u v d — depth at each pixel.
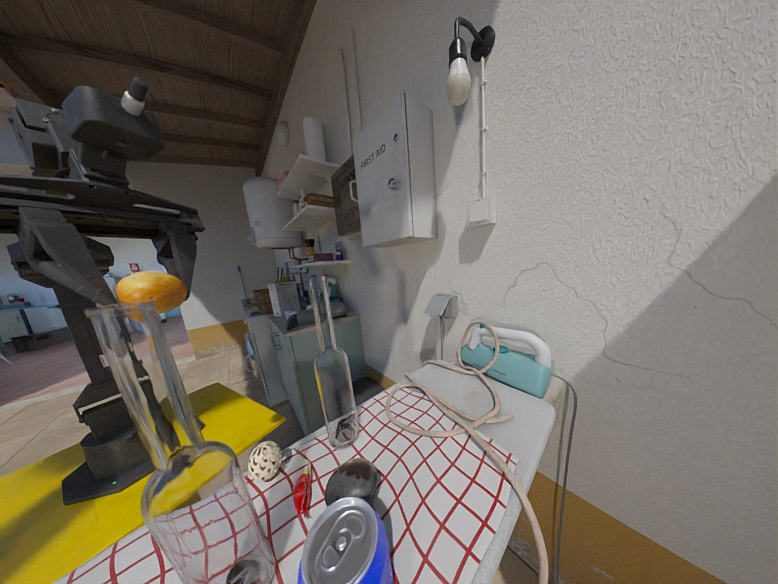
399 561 0.202
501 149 0.532
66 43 1.033
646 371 0.406
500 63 0.491
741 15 0.246
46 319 4.710
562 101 0.421
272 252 3.328
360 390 1.215
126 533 0.271
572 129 0.420
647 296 0.387
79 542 0.256
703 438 0.360
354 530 0.145
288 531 0.232
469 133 0.586
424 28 0.621
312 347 1.164
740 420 0.323
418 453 0.325
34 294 4.814
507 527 0.226
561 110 0.426
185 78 1.422
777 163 0.257
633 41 0.330
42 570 0.222
